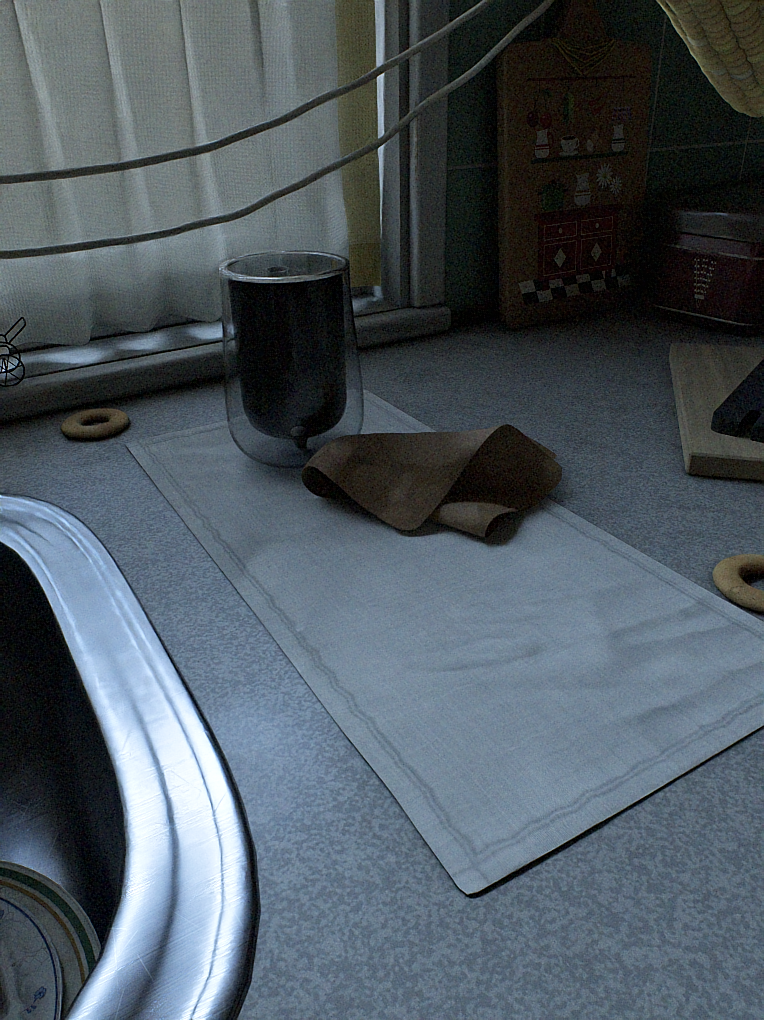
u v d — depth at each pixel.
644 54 0.722
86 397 0.597
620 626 0.355
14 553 0.421
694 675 0.327
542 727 0.303
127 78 0.588
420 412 0.580
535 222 0.720
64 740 0.424
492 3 0.655
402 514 0.432
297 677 0.332
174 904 0.241
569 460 0.506
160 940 0.231
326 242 0.697
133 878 0.248
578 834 0.260
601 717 0.307
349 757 0.293
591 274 0.774
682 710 0.309
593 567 0.398
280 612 0.370
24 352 0.645
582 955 0.226
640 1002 0.214
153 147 0.616
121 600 0.379
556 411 0.577
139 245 0.621
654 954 0.226
